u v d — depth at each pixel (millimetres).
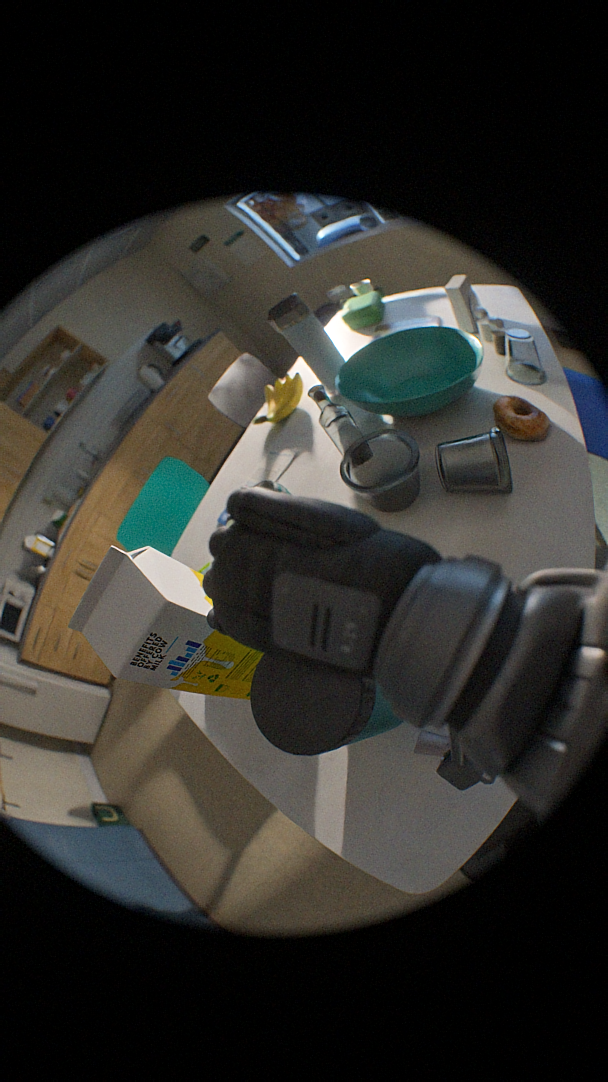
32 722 1486
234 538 123
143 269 1577
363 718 139
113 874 656
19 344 1170
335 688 144
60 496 1871
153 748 1489
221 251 1504
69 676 1858
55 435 1768
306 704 150
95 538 1781
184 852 980
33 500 1783
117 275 1444
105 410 2009
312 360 486
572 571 60
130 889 601
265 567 112
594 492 592
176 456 2059
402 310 600
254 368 1171
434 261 962
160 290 1832
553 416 235
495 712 53
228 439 2332
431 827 166
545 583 68
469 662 60
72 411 1803
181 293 1991
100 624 202
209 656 239
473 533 281
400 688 73
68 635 1746
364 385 467
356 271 1408
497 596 64
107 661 198
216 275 1754
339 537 101
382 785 223
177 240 1350
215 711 401
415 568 88
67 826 816
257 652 271
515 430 255
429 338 378
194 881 833
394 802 205
